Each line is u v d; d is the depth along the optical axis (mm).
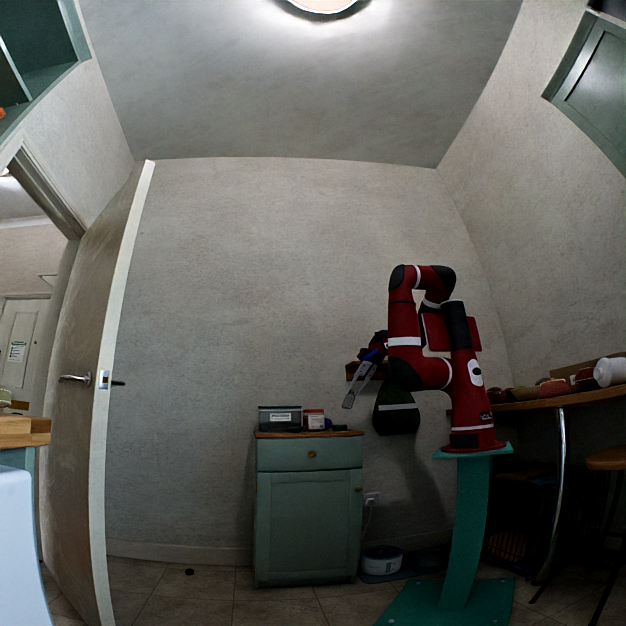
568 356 1167
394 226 2018
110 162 1900
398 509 1314
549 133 1062
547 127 1057
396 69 1421
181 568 1149
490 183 1671
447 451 853
